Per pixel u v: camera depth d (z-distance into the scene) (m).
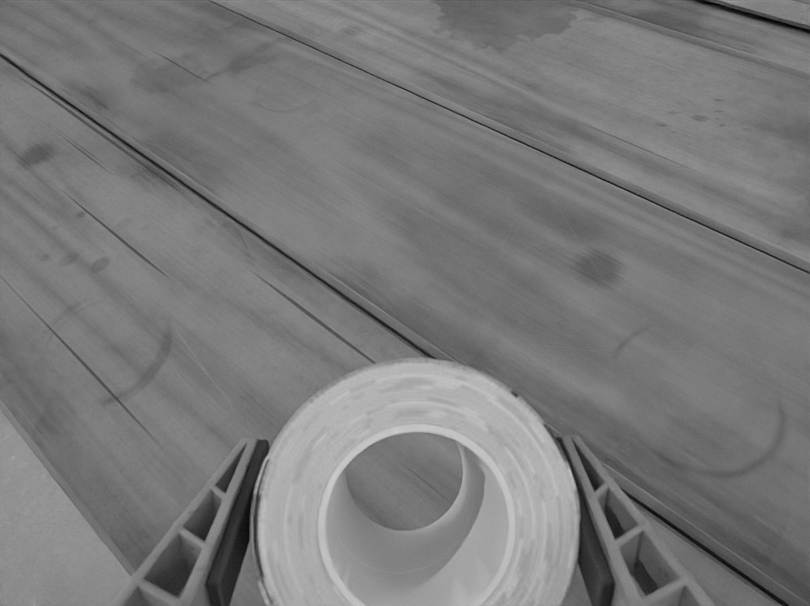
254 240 0.345
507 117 0.391
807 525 0.231
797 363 0.271
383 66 0.438
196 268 0.337
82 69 0.471
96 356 0.307
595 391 0.271
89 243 0.356
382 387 0.090
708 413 0.261
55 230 0.365
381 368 0.091
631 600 0.074
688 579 0.077
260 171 0.381
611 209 0.336
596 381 0.274
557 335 0.291
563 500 0.089
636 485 0.245
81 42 0.496
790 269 0.302
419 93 0.419
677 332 0.286
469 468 0.128
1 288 0.340
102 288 0.334
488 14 0.468
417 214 0.347
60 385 0.298
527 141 0.379
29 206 0.380
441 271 0.320
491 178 0.359
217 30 0.489
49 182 0.392
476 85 0.415
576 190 0.347
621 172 0.353
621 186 0.350
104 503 0.260
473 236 0.333
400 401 0.090
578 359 0.282
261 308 0.316
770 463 0.246
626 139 0.369
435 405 0.090
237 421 0.278
